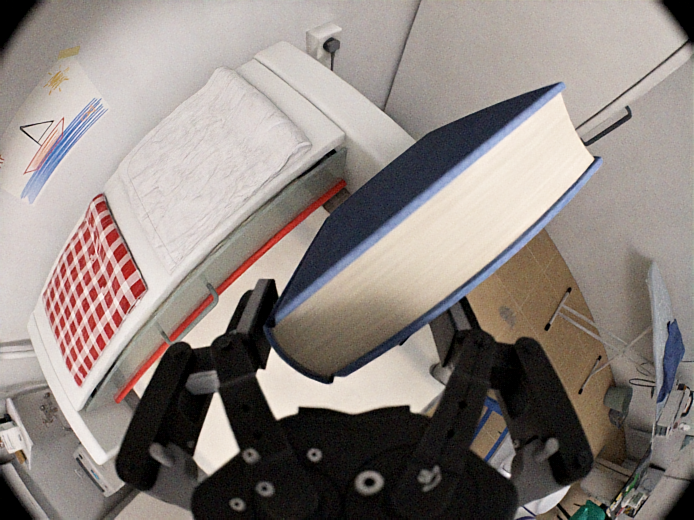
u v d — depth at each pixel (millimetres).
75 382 281
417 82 850
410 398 530
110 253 316
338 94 393
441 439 51
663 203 555
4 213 141
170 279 339
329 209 569
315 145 382
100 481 579
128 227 342
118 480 691
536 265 1498
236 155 362
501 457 686
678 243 524
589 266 1314
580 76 345
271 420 57
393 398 528
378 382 531
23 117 97
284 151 351
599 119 382
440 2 476
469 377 67
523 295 1463
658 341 563
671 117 278
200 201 346
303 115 388
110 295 316
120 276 315
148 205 339
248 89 350
